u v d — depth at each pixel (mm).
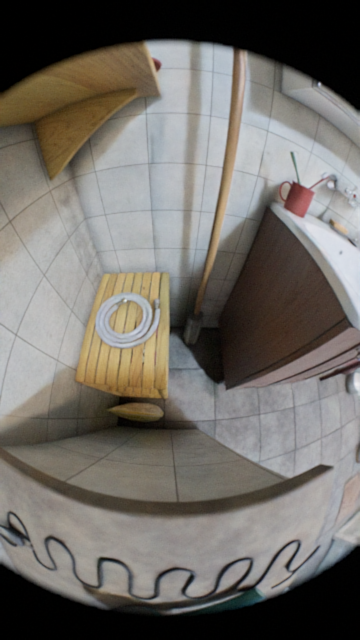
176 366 951
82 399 459
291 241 287
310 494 67
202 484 164
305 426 717
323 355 313
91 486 131
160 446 409
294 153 145
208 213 413
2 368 177
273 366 393
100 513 76
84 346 475
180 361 966
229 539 57
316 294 235
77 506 76
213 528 68
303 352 276
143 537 63
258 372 486
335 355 328
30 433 210
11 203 139
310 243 222
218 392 874
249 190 322
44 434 252
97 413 559
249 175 280
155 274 616
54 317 339
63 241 334
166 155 258
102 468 200
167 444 437
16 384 206
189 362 962
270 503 75
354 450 491
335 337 189
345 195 176
